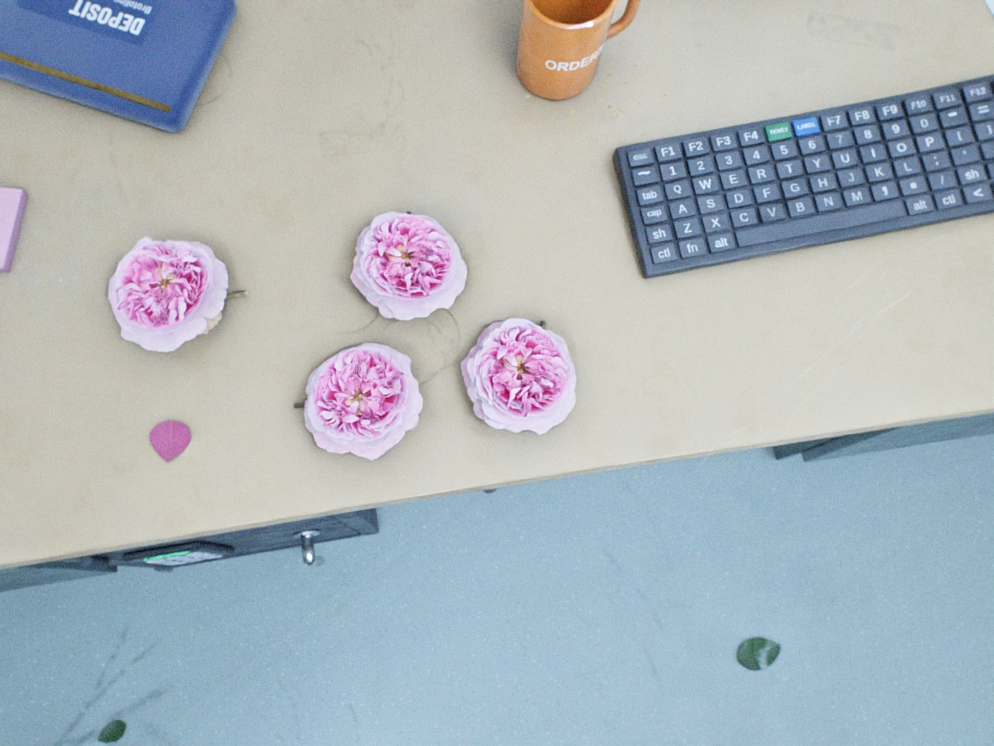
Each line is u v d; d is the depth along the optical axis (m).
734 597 1.323
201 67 0.697
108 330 0.655
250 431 0.634
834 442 1.182
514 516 1.353
